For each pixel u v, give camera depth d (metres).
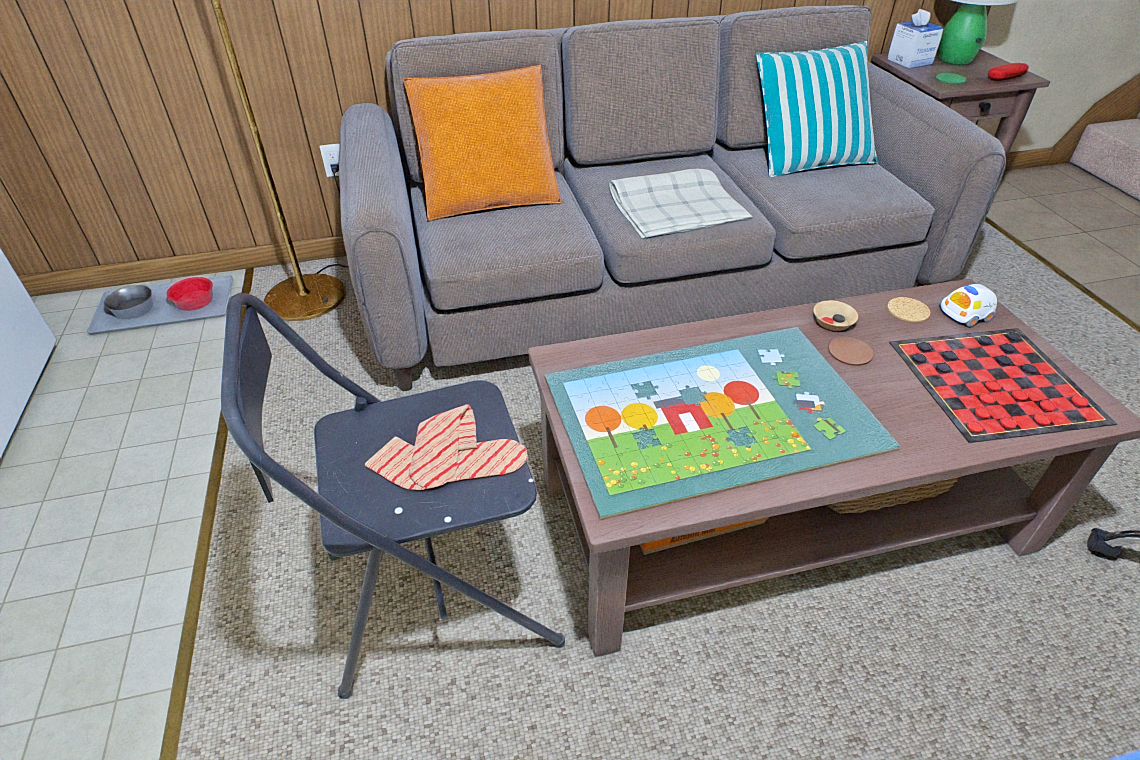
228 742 1.394
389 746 1.386
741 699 1.449
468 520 1.232
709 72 2.241
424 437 1.359
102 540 1.756
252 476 1.907
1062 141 3.209
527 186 2.086
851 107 2.231
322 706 1.445
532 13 2.348
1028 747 1.375
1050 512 1.587
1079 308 2.445
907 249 2.223
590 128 2.233
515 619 1.416
